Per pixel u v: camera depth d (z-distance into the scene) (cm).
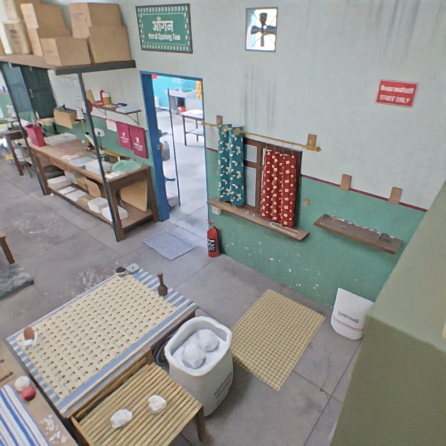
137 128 399.2
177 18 294.7
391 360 62.5
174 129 873.5
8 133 560.8
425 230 86.9
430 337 57.0
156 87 1100.2
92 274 363.7
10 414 163.6
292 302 327.2
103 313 260.1
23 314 313.5
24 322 305.1
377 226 254.2
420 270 72.6
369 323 62.3
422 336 57.2
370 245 242.6
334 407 237.8
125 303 269.5
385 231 251.6
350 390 73.5
